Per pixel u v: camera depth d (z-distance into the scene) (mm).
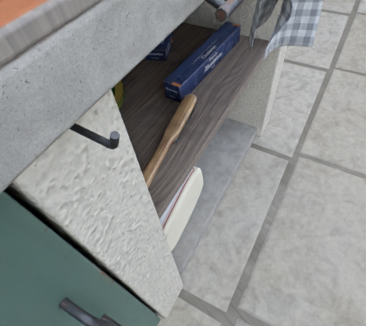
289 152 1058
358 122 1128
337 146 1061
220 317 741
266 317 732
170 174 530
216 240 867
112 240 305
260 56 745
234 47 779
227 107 633
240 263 821
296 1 345
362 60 1373
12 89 115
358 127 1112
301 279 783
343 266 798
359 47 1441
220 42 711
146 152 567
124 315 437
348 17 1630
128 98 674
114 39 156
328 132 1106
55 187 199
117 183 271
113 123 231
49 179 191
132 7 160
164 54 742
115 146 171
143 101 663
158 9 182
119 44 161
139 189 319
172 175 529
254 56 747
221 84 684
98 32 144
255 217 906
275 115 1181
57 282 246
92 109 203
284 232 868
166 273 566
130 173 287
